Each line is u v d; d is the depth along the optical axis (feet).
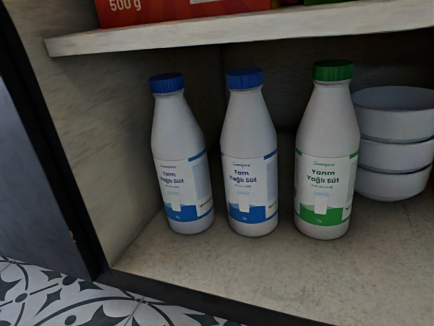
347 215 1.362
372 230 1.431
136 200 1.550
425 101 1.560
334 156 1.183
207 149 2.357
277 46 2.293
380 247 1.333
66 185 1.206
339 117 1.141
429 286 1.141
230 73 1.193
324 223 1.349
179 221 1.496
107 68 1.277
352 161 1.216
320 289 1.181
